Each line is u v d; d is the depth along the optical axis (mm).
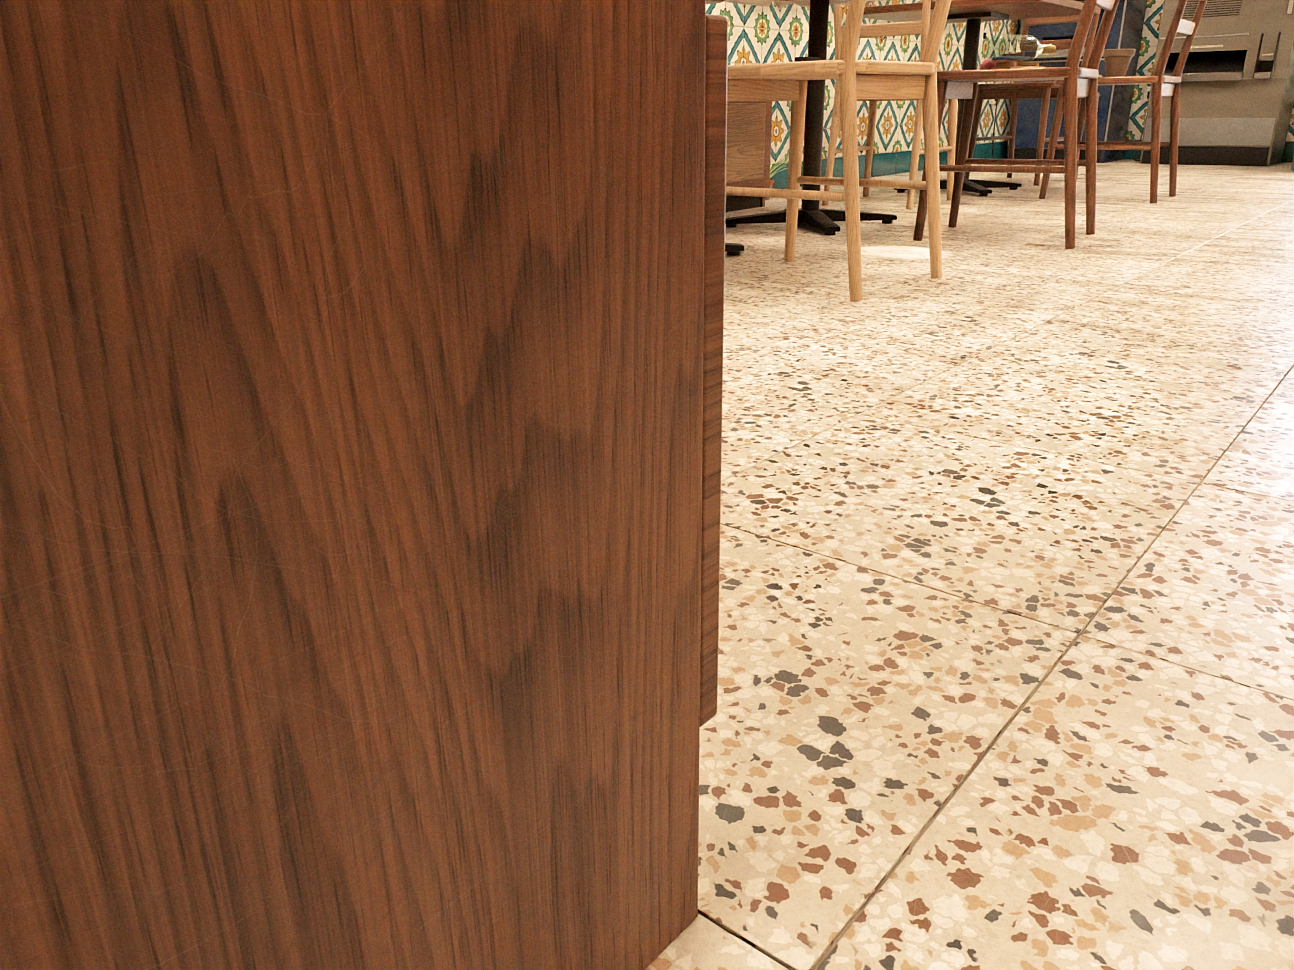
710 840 532
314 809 281
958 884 499
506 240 289
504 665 330
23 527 205
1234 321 1734
